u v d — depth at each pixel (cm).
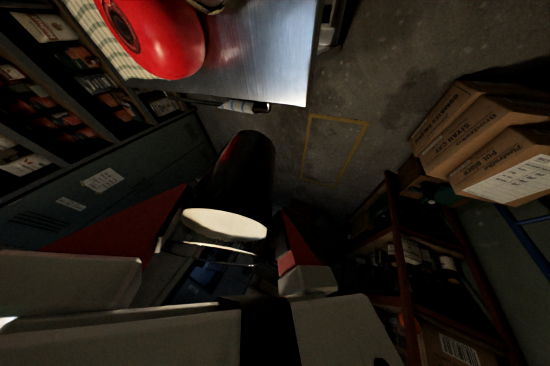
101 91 101.9
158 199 5.6
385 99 85.9
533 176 42.1
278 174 194.6
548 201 55.2
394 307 67.8
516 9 49.8
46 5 72.9
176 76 25.3
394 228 85.0
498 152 45.6
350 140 114.8
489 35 56.0
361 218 156.6
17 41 83.3
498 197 50.6
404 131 93.9
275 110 123.9
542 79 52.4
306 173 168.1
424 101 79.0
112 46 37.8
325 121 112.1
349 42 74.7
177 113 164.2
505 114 43.7
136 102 115.6
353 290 174.0
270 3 19.3
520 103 47.0
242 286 316.6
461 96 61.0
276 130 139.8
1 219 76.1
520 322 52.7
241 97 32.6
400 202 104.1
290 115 121.3
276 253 8.2
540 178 41.7
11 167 77.4
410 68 72.2
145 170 136.0
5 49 65.2
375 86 83.4
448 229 91.7
